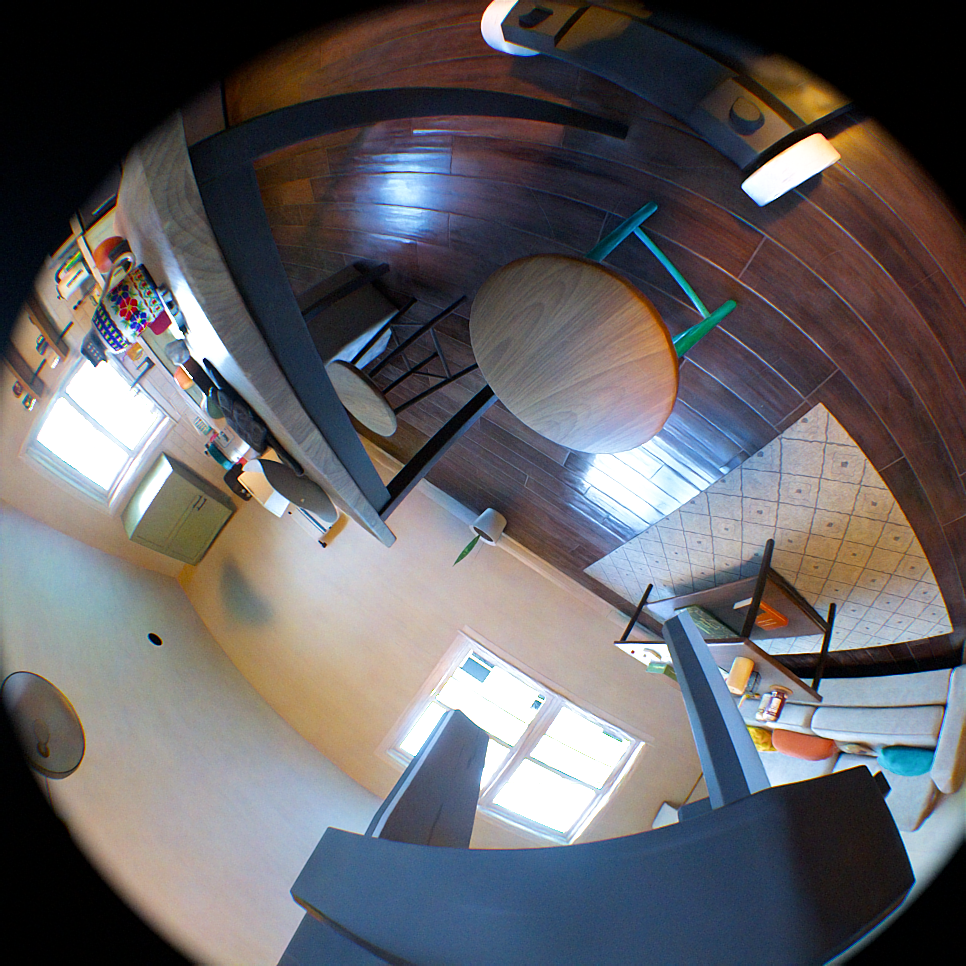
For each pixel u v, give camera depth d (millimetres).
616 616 2540
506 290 329
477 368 1106
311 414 291
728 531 1056
